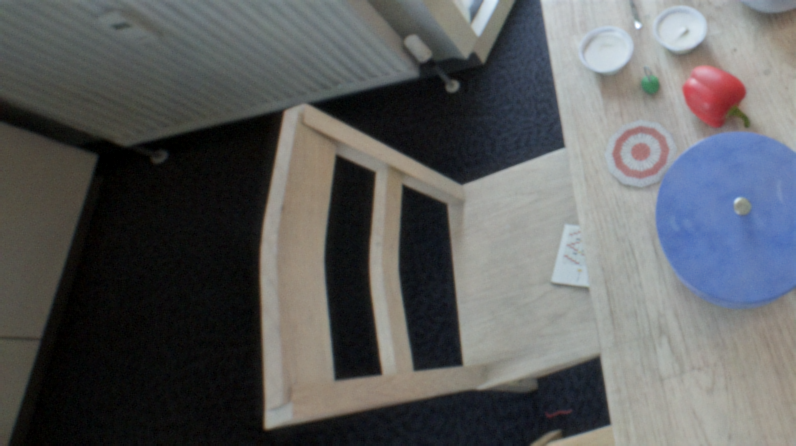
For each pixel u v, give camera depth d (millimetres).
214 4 1113
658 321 606
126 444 1208
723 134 622
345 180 1504
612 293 622
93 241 1442
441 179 933
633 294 621
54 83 1175
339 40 1294
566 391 1229
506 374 851
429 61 1490
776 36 794
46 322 1312
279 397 501
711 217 572
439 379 731
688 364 583
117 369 1284
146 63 1196
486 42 1676
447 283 1357
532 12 1779
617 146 708
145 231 1451
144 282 1384
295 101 1450
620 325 605
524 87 1636
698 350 590
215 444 1202
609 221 664
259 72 1317
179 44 1174
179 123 1405
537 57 1689
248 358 1286
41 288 1262
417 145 1551
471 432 1196
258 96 1400
